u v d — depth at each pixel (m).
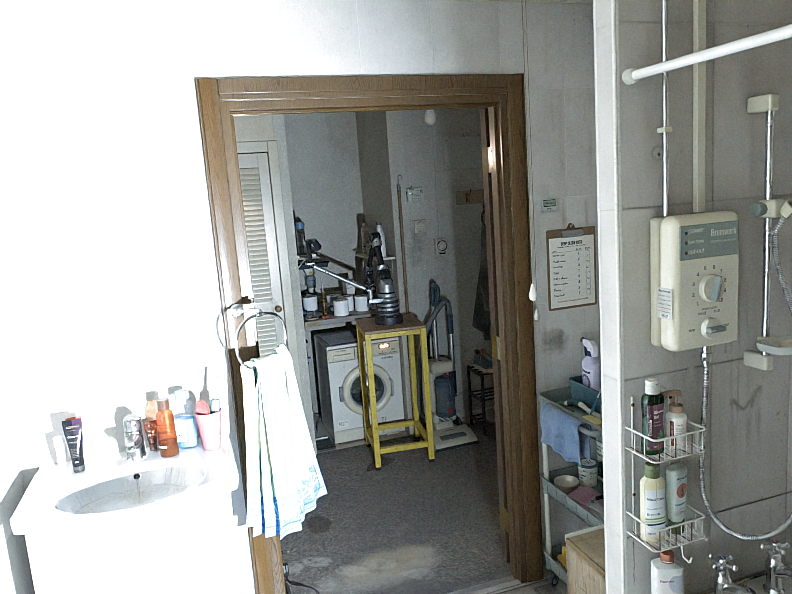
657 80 1.500
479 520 3.280
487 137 2.584
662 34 1.468
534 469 2.671
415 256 4.314
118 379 2.117
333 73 2.211
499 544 3.051
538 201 2.532
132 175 2.050
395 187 4.206
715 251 1.503
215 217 2.132
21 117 1.931
